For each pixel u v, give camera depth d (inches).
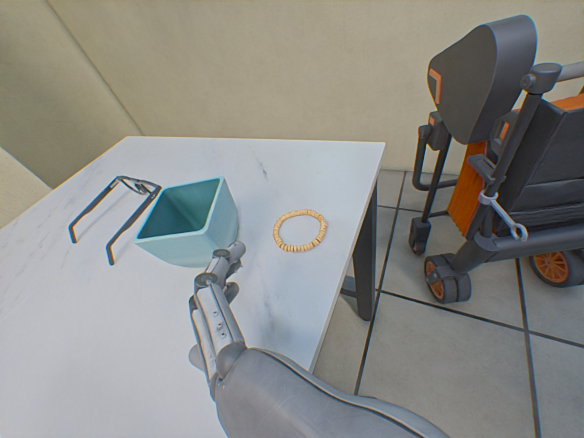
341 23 38.61
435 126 25.66
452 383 28.27
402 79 40.93
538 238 21.05
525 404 25.59
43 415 9.44
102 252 15.43
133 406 8.92
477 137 18.72
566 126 14.71
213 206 10.10
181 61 56.43
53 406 9.59
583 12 27.79
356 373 31.25
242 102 58.07
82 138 70.41
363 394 29.63
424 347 31.34
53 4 59.04
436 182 30.35
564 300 30.91
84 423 8.91
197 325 6.05
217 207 10.38
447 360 29.85
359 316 34.83
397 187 51.15
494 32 14.38
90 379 10.00
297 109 53.43
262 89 53.29
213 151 20.99
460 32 33.66
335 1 36.84
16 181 29.79
